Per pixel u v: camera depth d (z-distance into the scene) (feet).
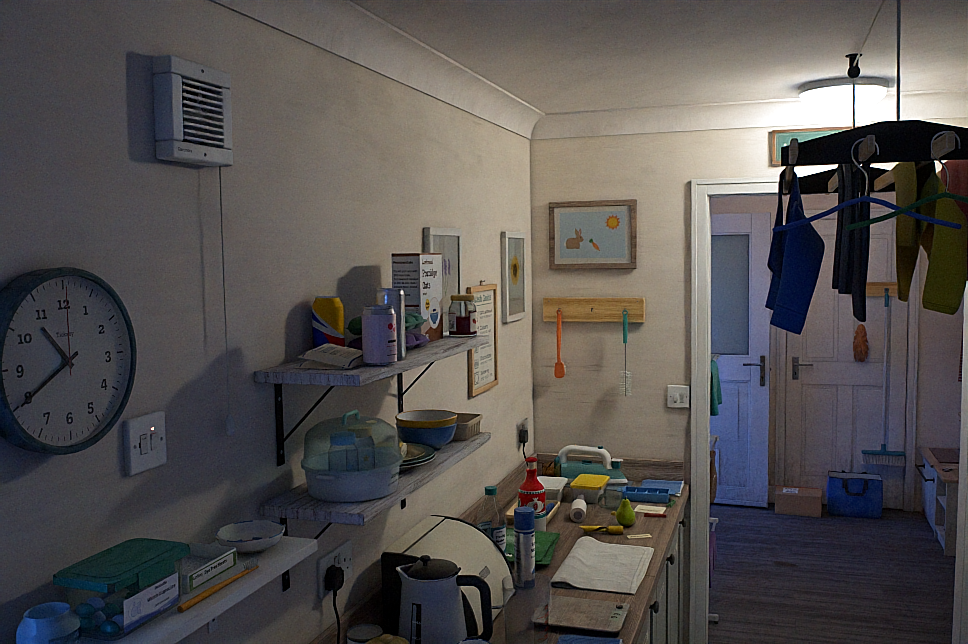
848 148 5.039
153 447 4.365
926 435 18.919
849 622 13.498
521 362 10.906
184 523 4.654
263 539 4.616
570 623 6.712
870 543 17.103
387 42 6.741
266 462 5.419
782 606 14.192
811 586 15.002
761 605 14.257
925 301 5.139
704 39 7.065
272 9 5.355
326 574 6.069
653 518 9.507
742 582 15.274
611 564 8.077
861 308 5.363
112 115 4.114
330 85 6.161
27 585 3.645
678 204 10.664
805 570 15.762
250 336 5.244
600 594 7.421
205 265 4.819
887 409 19.178
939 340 18.694
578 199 11.056
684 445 10.864
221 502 4.972
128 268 4.234
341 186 6.336
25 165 3.627
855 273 5.764
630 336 10.978
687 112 10.418
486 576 6.961
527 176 11.106
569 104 10.167
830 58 7.806
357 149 6.574
